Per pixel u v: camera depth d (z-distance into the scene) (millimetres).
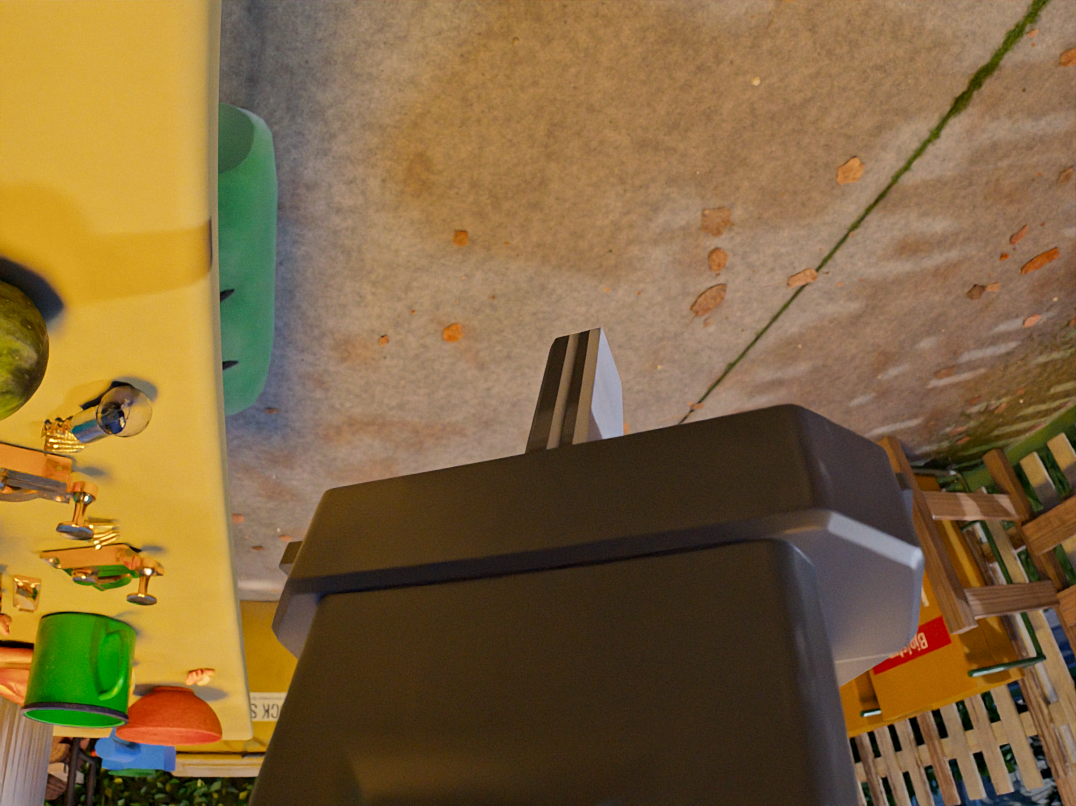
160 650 598
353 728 91
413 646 99
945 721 2365
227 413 1130
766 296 1408
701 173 1124
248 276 905
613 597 94
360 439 1656
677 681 81
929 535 1825
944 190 1209
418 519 117
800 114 1043
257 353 1053
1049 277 1469
